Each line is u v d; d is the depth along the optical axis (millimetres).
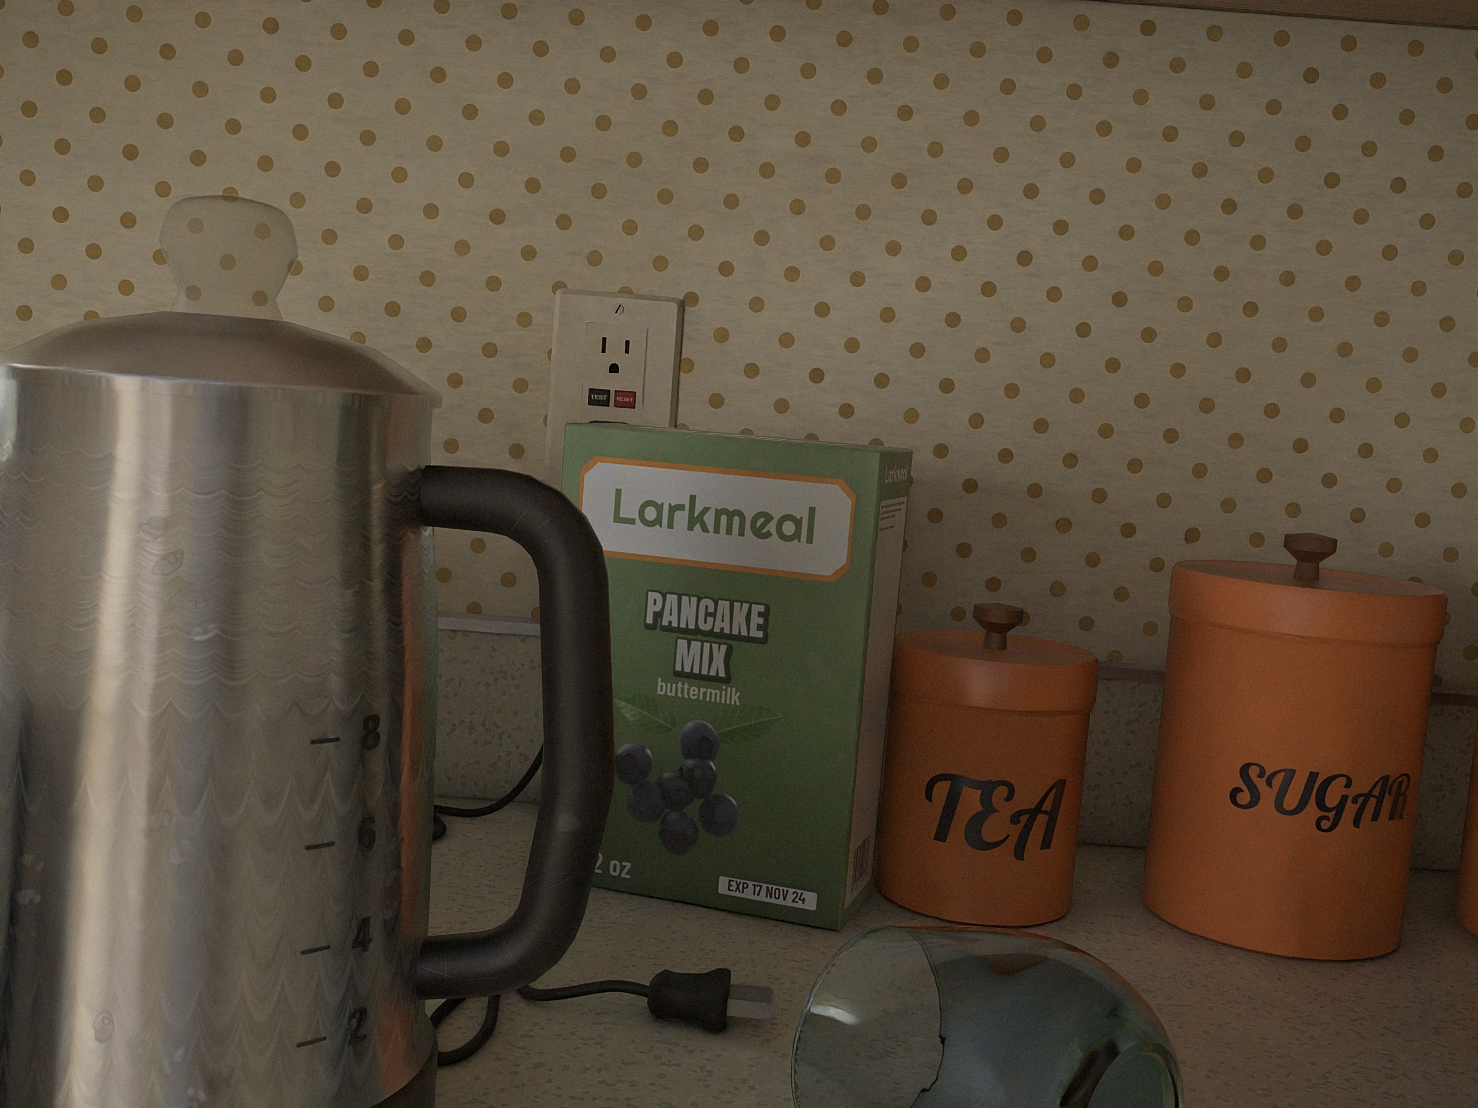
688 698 713
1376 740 703
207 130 848
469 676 861
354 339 861
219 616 394
